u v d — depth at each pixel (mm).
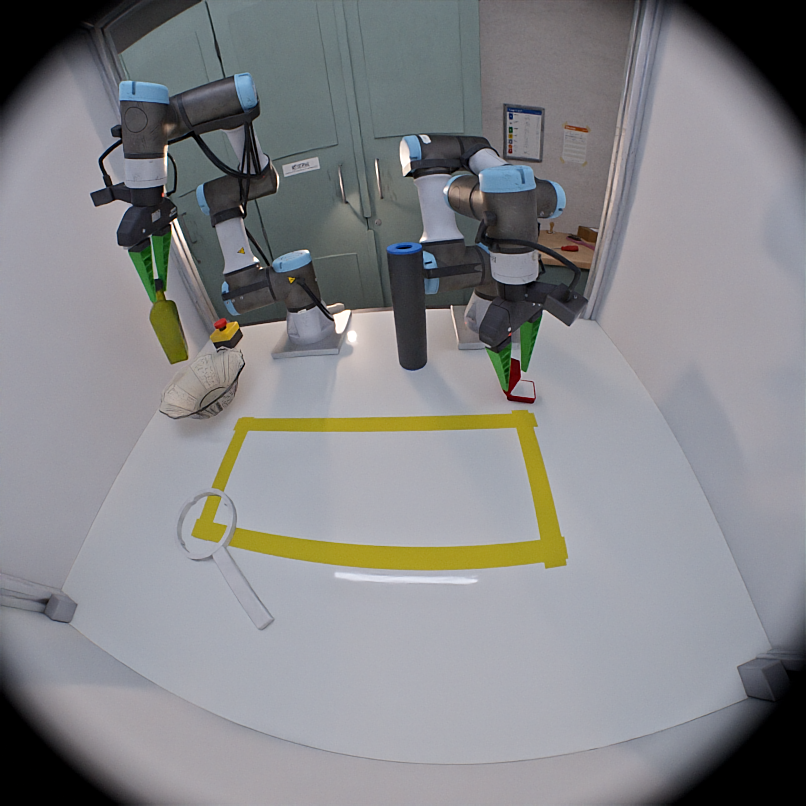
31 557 223
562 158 1115
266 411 542
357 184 940
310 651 250
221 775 95
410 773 136
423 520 367
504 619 260
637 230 424
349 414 516
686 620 191
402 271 428
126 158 200
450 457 433
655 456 370
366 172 902
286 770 121
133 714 121
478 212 286
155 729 116
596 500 344
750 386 222
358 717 193
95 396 404
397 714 194
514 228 260
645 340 469
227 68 543
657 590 231
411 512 377
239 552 343
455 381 549
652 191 344
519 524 343
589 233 1280
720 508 260
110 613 248
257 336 762
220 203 433
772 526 170
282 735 173
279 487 420
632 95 265
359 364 614
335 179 924
